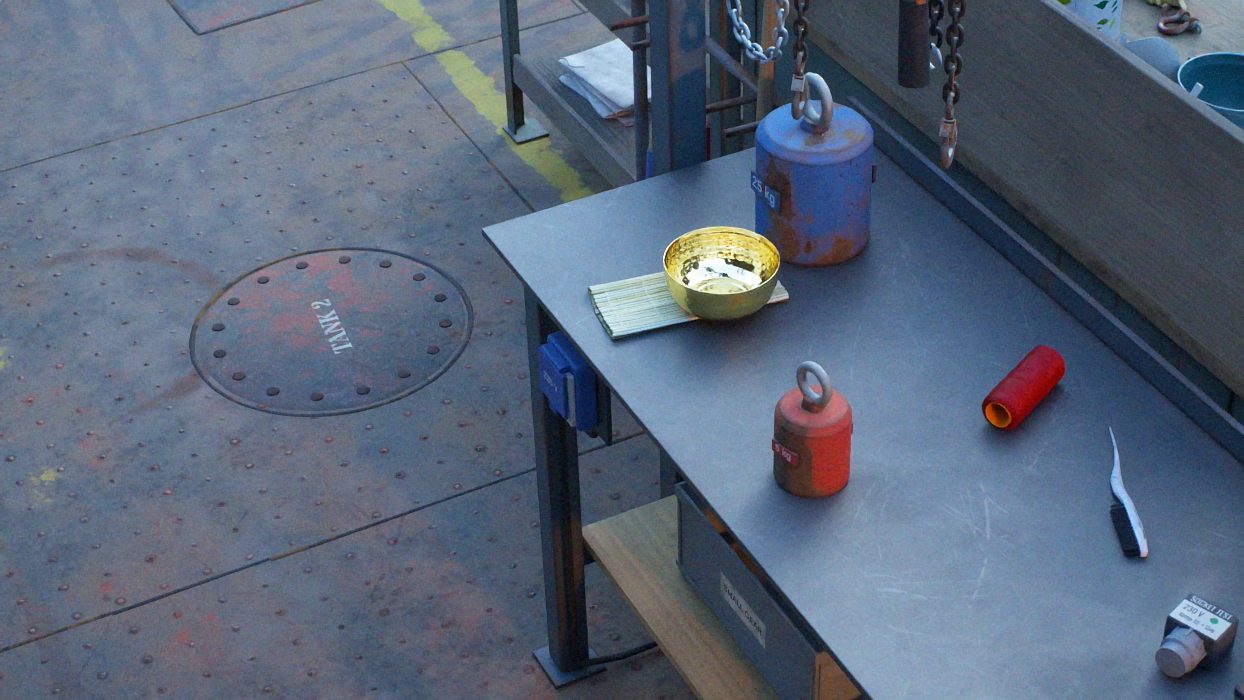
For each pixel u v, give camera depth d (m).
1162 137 2.573
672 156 3.048
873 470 2.513
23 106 4.912
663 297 2.794
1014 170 2.903
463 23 5.155
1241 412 2.606
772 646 2.953
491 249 4.370
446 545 3.653
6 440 3.918
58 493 3.791
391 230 4.438
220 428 3.927
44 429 3.941
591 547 3.255
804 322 2.752
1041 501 2.458
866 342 2.713
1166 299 2.666
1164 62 2.969
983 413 2.567
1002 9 2.810
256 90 4.928
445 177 4.596
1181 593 2.327
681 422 2.596
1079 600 2.324
